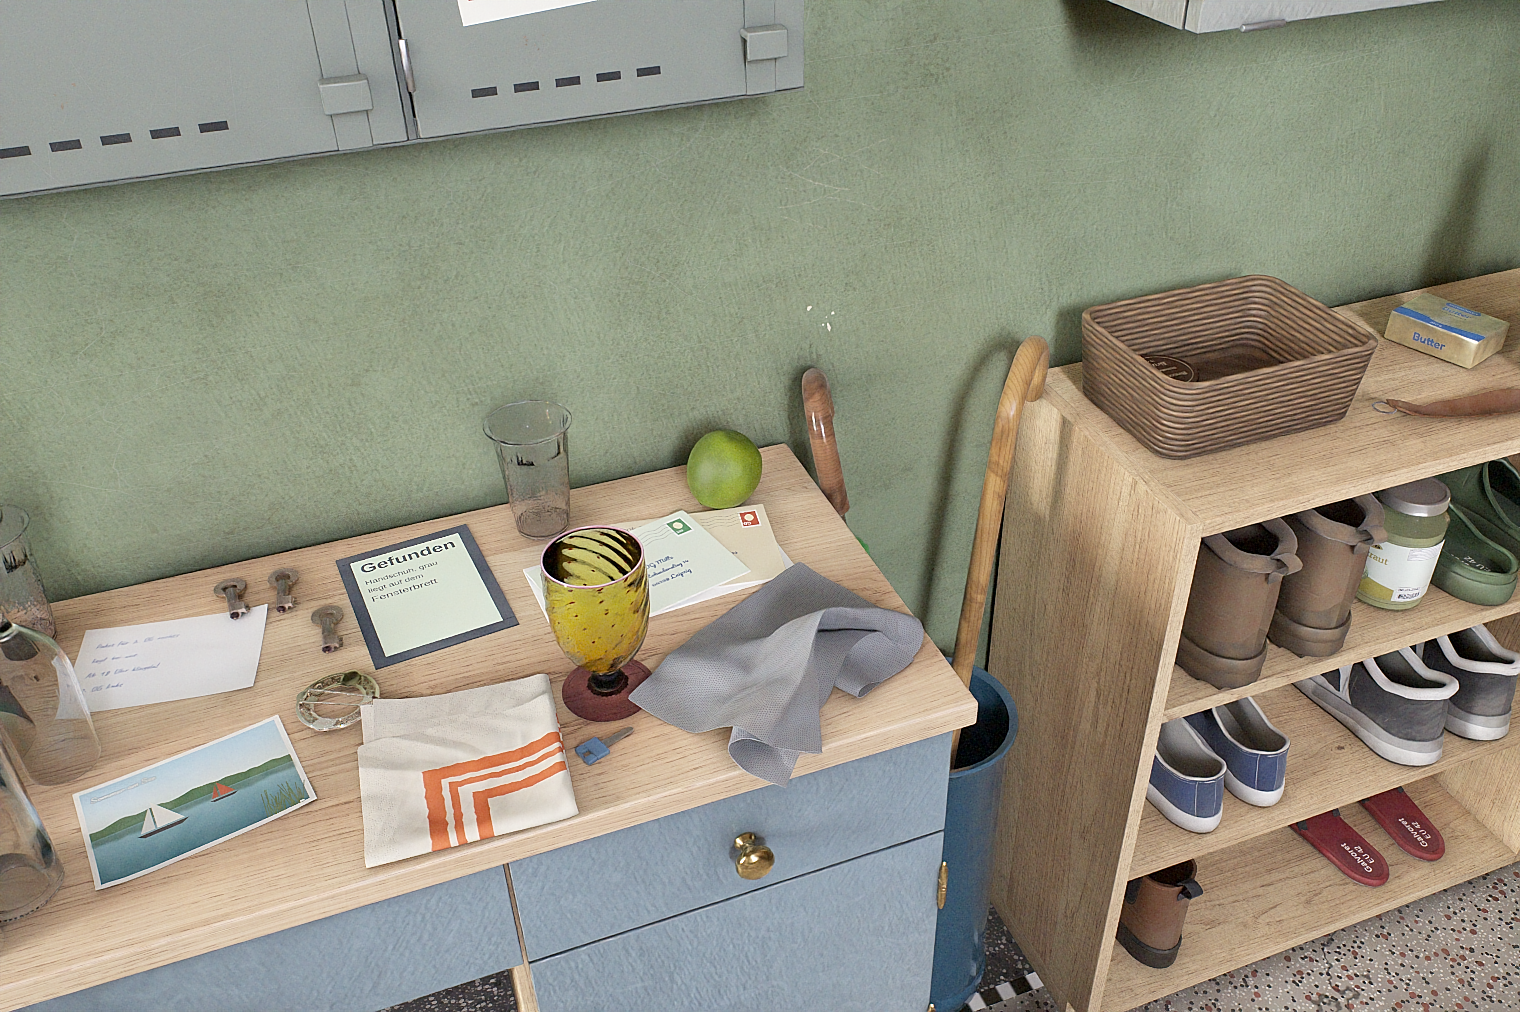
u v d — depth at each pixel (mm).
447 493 1210
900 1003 1202
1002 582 1516
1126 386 1240
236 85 838
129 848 885
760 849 967
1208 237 1376
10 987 799
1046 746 1501
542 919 959
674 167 1116
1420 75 1361
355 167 1020
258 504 1146
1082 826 1459
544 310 1145
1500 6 1349
